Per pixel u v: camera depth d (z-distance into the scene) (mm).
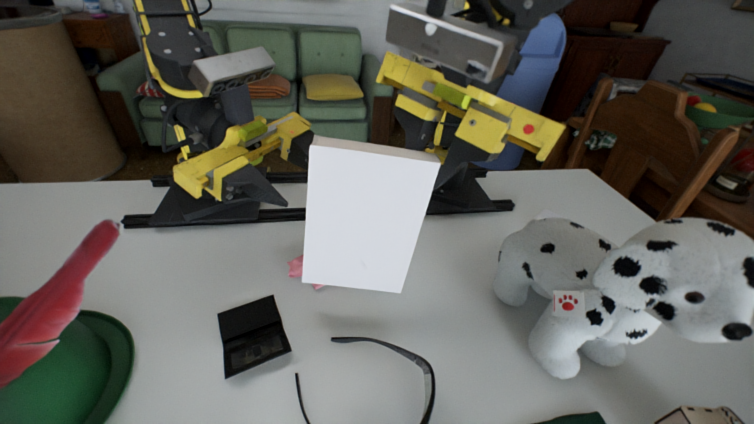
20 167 1850
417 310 490
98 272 510
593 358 429
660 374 434
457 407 386
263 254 562
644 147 1007
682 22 2628
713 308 265
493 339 459
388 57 333
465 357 436
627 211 735
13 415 297
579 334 374
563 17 2831
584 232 412
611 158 1140
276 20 2597
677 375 434
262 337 436
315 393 388
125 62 2118
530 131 272
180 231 594
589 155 1355
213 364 408
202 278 513
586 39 2543
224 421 359
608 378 425
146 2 428
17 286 480
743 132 1321
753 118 1096
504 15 222
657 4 2818
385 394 392
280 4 2534
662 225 297
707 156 827
